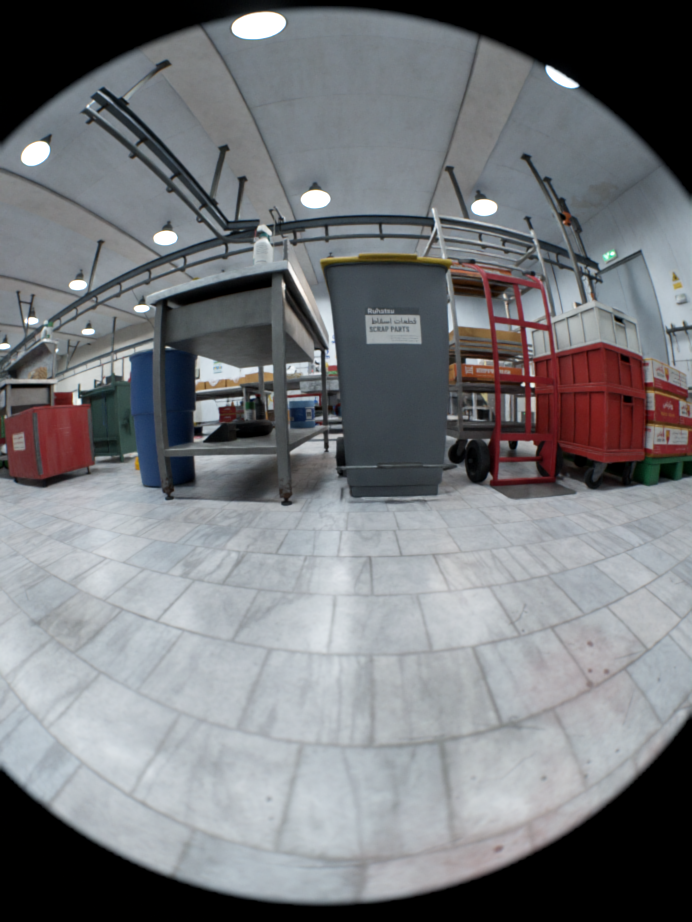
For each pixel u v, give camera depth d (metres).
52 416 1.271
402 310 0.904
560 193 1.786
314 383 4.012
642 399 0.709
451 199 2.919
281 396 0.947
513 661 0.254
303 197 2.917
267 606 0.447
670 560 0.255
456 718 0.194
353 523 0.824
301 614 0.427
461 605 0.406
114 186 1.834
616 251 1.755
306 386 4.042
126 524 0.788
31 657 0.176
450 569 0.527
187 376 1.306
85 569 0.481
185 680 0.261
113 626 0.329
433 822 0.065
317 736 0.197
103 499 1.053
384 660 0.313
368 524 0.810
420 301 0.887
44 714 0.099
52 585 0.380
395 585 0.497
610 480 0.939
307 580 0.533
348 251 5.183
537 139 0.959
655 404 0.659
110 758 0.098
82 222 2.180
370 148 2.090
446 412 0.974
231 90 0.849
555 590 0.371
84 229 2.376
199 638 0.350
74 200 1.631
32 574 0.388
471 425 1.541
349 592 0.487
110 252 3.471
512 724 0.157
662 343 1.539
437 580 0.495
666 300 1.145
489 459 1.082
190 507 0.991
